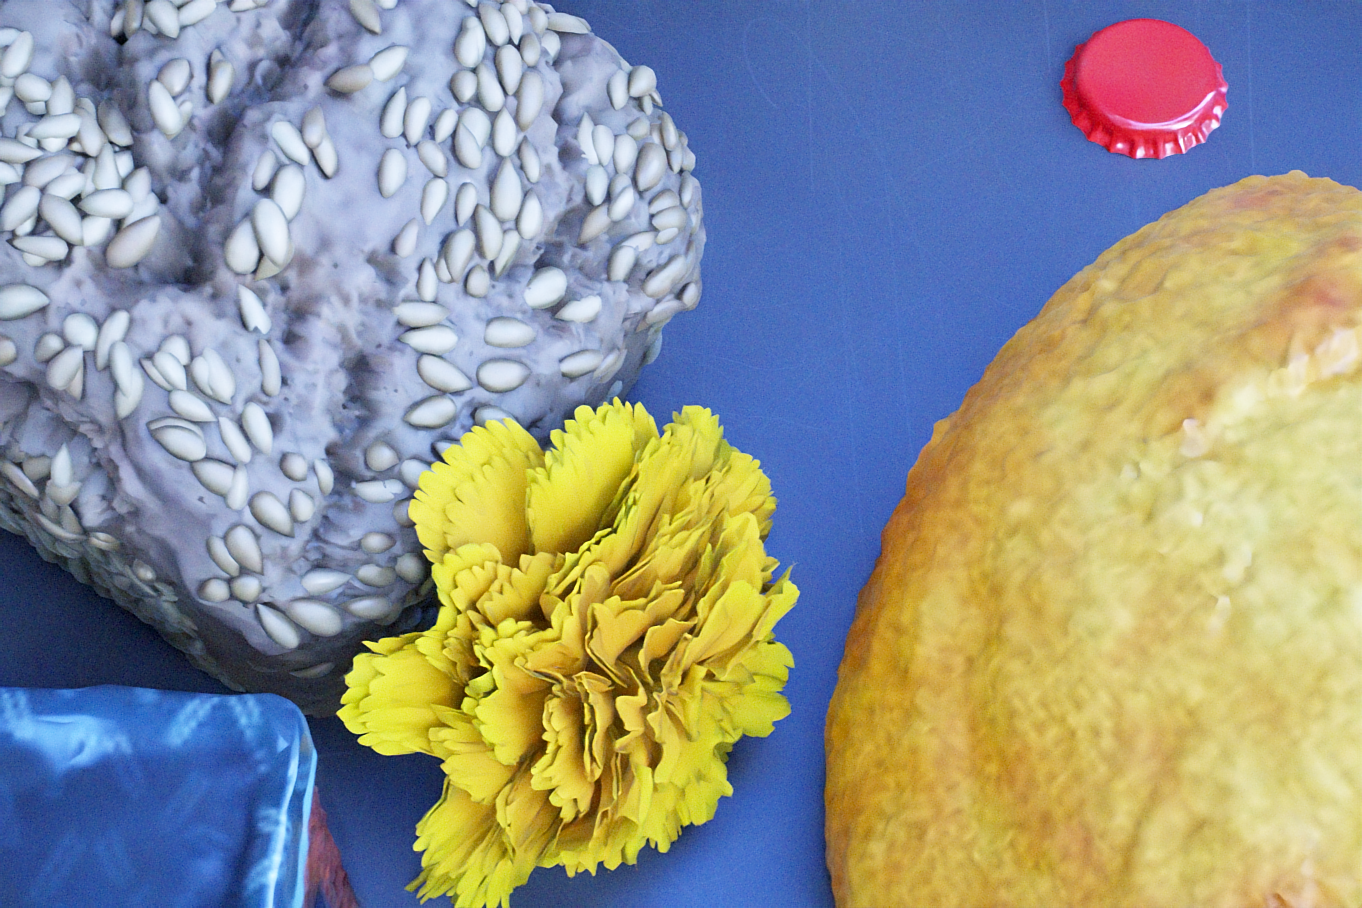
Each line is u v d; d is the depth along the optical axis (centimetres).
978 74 61.7
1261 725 44.7
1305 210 49.8
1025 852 47.1
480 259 49.9
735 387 58.6
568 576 48.2
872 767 50.1
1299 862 43.9
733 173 60.8
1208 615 45.6
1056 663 47.1
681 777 51.7
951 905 48.1
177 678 56.1
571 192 51.2
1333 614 44.6
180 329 48.1
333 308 48.8
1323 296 47.1
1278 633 45.0
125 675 56.1
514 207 49.9
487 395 49.6
